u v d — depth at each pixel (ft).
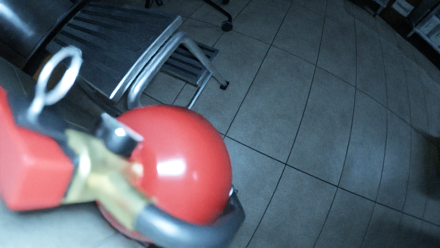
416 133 2.382
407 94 2.767
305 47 3.059
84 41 0.864
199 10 3.436
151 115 0.416
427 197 1.811
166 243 0.165
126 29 0.881
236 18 3.324
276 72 2.795
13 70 0.853
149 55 0.847
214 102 2.564
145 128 0.385
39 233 0.185
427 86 2.942
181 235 0.175
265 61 2.879
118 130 0.223
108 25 0.911
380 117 2.517
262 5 3.561
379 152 2.260
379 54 3.188
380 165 2.170
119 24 0.912
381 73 2.941
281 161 2.246
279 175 2.171
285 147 2.319
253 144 2.334
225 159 0.501
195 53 1.270
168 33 0.905
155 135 0.378
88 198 0.168
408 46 3.559
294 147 2.319
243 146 2.322
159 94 2.605
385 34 3.600
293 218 1.938
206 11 3.418
